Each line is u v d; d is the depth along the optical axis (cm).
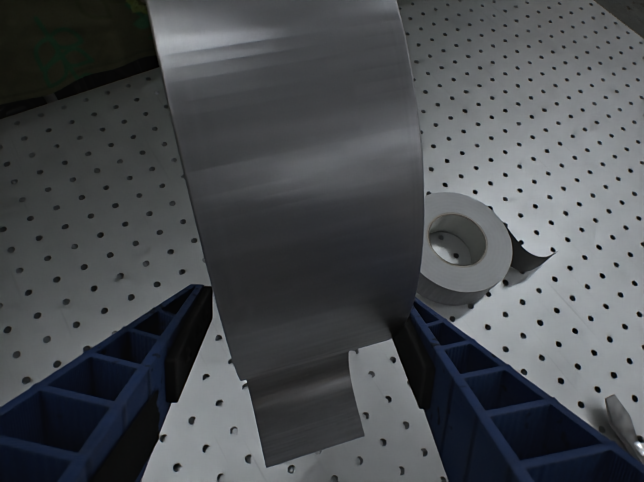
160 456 36.2
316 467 37.0
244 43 6.2
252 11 6.3
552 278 48.6
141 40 54.7
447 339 9.0
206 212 6.4
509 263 44.1
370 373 42.0
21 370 38.1
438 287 42.5
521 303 47.0
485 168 54.2
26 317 40.2
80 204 46.1
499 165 54.7
